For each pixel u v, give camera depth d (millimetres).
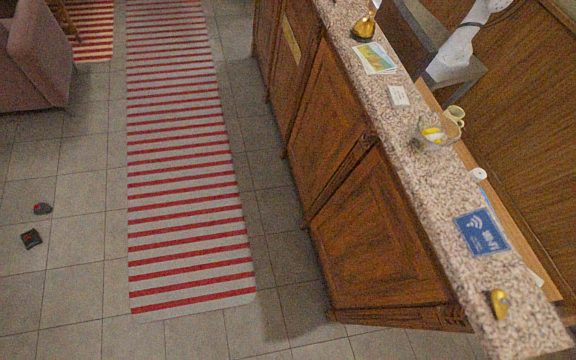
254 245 1706
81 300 1536
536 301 528
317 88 1219
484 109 1864
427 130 647
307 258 1683
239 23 2642
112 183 1857
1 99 1788
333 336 1502
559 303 1607
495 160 1845
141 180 1868
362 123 913
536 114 1579
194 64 2371
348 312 1242
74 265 1617
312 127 1344
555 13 1423
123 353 1434
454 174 646
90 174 1880
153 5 2708
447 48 1454
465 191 627
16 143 1967
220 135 2054
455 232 583
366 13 906
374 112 731
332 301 1519
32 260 1621
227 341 1474
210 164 1942
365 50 822
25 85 1726
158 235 1707
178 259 1648
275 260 1671
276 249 1700
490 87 1804
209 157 1967
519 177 1717
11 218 1727
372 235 962
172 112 2133
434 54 819
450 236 579
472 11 1308
